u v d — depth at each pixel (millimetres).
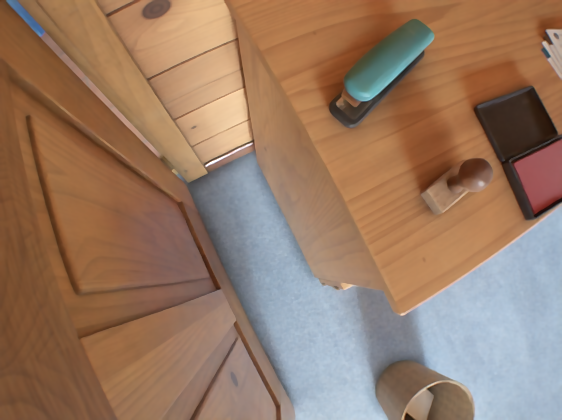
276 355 1014
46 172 260
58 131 327
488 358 1002
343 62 341
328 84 337
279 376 1003
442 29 351
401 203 316
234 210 1087
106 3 357
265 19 351
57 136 306
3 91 217
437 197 295
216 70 623
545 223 1078
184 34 487
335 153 324
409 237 311
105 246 320
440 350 1011
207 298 633
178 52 521
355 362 1009
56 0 301
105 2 355
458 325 1023
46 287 190
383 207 316
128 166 548
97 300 269
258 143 851
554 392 971
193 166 990
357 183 319
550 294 1034
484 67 343
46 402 140
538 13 362
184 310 460
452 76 340
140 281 370
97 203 346
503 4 362
